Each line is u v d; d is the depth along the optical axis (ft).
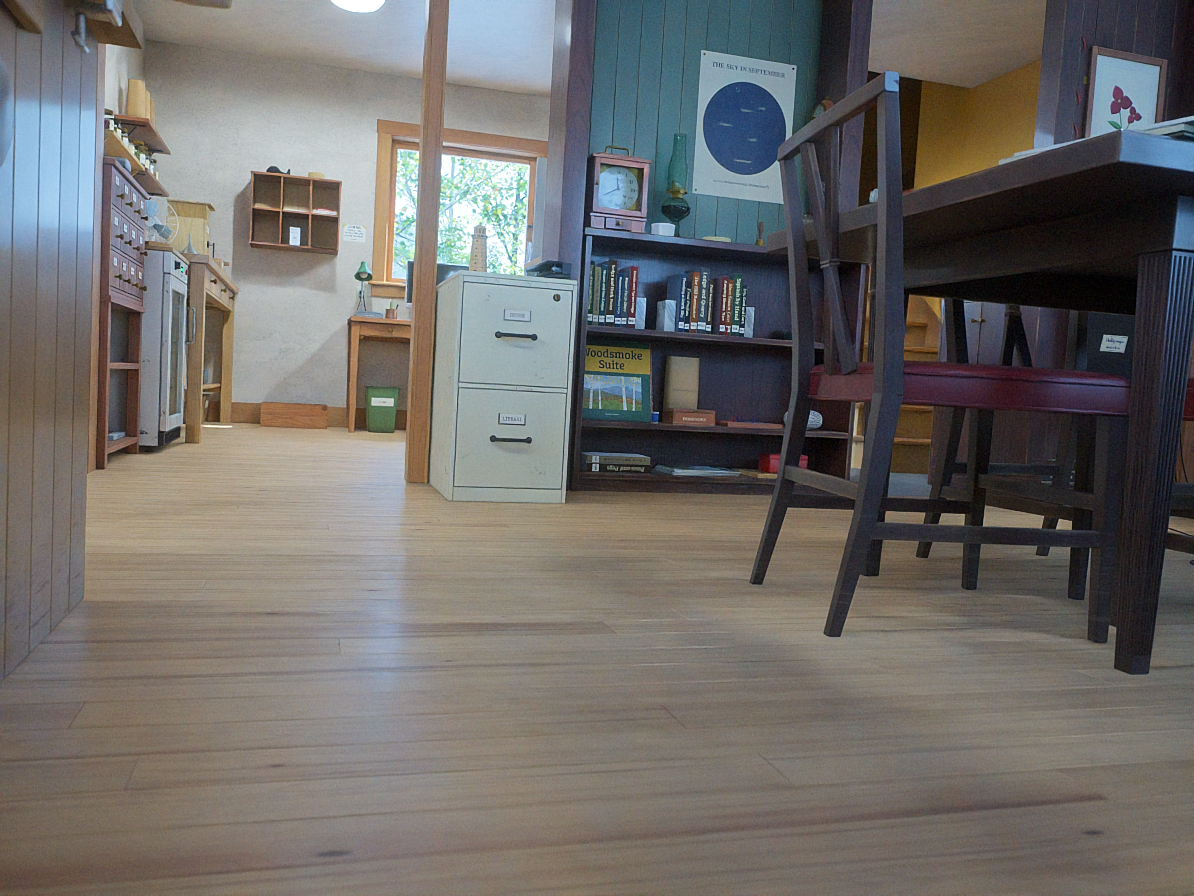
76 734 3.259
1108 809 3.135
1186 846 2.897
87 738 3.230
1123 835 2.948
